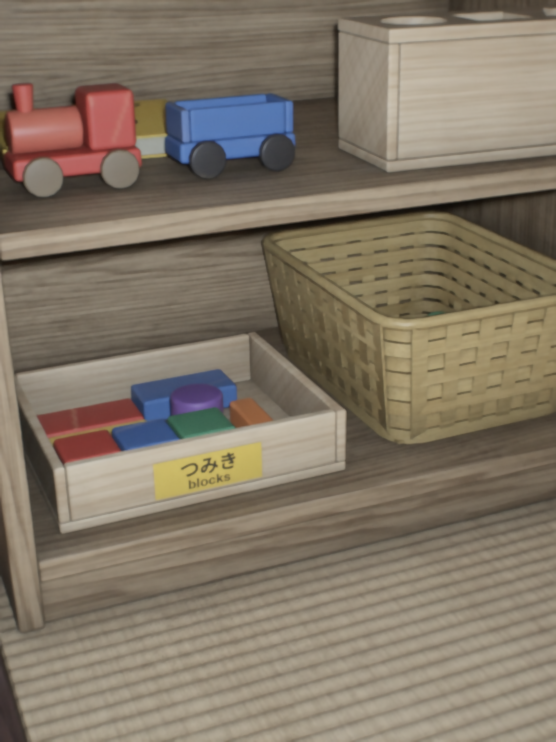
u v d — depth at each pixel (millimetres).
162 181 739
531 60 755
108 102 705
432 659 700
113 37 937
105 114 707
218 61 979
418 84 732
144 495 762
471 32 732
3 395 663
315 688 676
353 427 890
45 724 650
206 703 665
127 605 759
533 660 697
